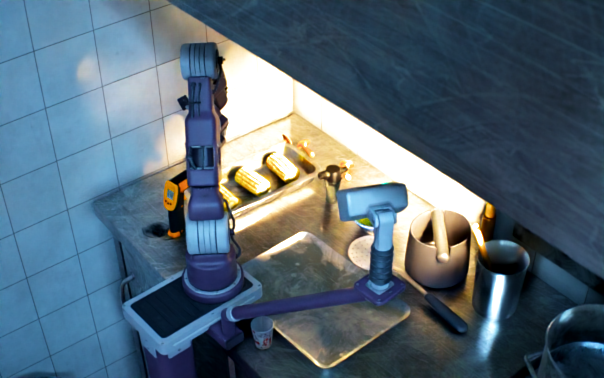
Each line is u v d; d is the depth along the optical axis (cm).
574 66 44.1
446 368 167.1
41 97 189.9
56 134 197.4
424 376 165.6
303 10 62.3
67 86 193.0
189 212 163.8
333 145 230.4
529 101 47.8
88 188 211.2
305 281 187.8
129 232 202.7
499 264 180.5
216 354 193.0
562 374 140.2
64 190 206.7
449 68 52.2
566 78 44.9
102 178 212.5
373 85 59.1
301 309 144.7
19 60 181.7
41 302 219.0
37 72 186.1
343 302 135.4
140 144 215.1
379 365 168.3
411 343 172.8
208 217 164.1
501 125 50.4
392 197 122.9
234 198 205.9
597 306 153.3
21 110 188.1
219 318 170.5
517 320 177.0
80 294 226.5
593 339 158.4
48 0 179.1
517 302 176.4
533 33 45.5
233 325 166.1
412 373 166.3
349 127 224.7
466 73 51.1
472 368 166.8
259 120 237.8
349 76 61.0
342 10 58.6
